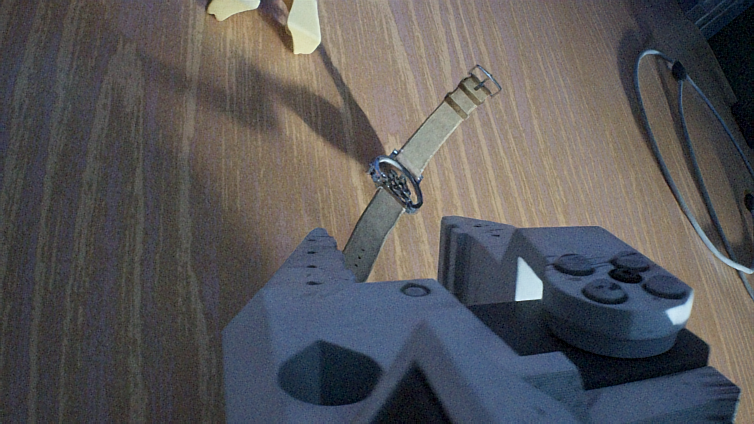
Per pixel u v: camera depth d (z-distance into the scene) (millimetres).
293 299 88
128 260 159
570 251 100
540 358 75
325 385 78
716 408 73
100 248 156
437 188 259
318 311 85
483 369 51
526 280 111
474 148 291
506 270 116
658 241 381
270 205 199
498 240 142
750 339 418
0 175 146
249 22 234
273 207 200
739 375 376
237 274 180
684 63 666
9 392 124
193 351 159
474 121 303
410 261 228
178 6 214
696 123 577
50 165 156
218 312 170
